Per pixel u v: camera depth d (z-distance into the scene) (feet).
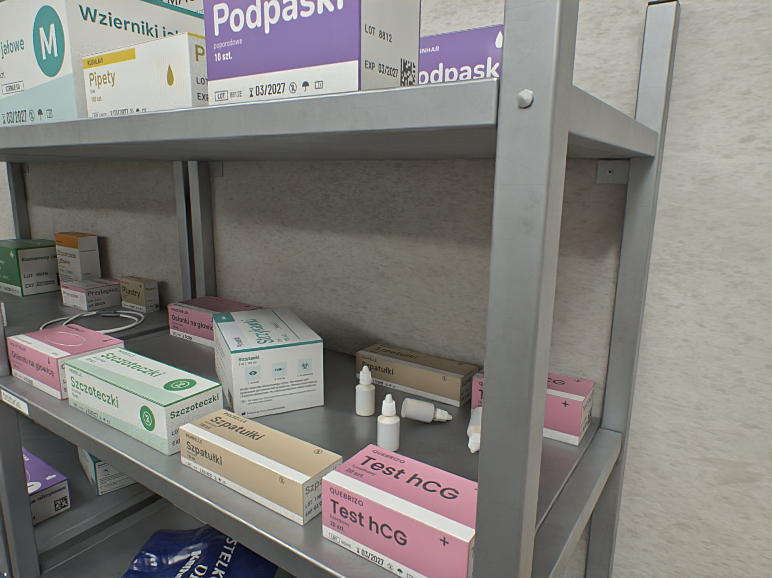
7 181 5.523
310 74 1.289
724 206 1.970
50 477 3.590
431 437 2.158
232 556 3.106
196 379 2.183
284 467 1.653
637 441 2.295
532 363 0.982
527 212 0.937
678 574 2.291
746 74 1.867
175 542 3.212
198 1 3.401
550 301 1.012
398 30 1.318
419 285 2.805
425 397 2.544
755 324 1.977
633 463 2.321
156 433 2.004
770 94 1.838
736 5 1.850
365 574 1.408
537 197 0.923
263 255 3.462
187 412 2.025
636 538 2.369
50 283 4.652
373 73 1.256
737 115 1.901
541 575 1.414
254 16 1.361
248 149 1.876
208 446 1.817
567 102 0.938
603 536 2.347
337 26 1.220
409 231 2.783
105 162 4.372
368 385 2.333
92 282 4.245
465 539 1.263
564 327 2.395
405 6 1.329
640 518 2.344
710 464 2.145
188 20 2.267
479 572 1.130
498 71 1.992
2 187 5.620
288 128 1.237
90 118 1.727
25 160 4.205
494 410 1.043
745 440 2.059
